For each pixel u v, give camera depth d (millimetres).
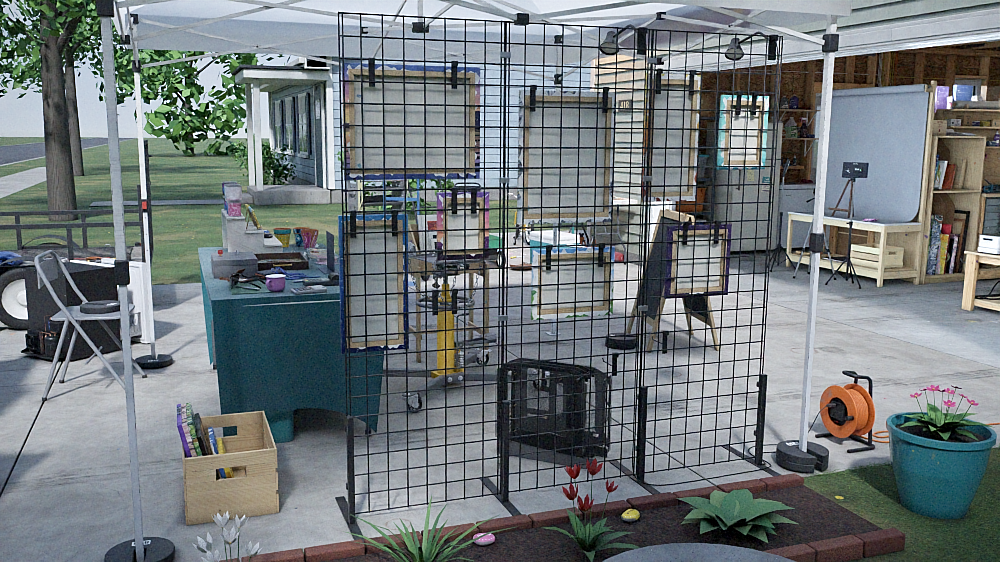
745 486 3522
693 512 3151
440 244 3283
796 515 3327
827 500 3467
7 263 6629
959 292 8350
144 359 5503
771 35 3618
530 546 3061
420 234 5797
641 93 9700
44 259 6846
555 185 3425
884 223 8561
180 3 5158
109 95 2723
